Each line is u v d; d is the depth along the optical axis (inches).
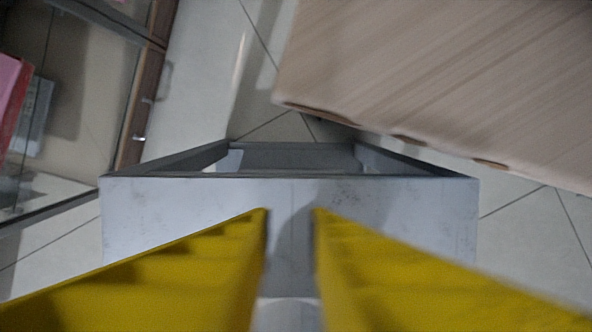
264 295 17.12
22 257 47.95
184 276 2.96
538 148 11.02
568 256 48.66
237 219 4.51
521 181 47.28
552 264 48.79
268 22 44.41
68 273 48.30
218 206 16.55
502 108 10.85
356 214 16.66
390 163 25.77
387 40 10.56
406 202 16.61
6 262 48.02
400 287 2.42
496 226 48.03
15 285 48.44
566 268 48.88
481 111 10.85
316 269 4.47
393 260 2.99
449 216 16.71
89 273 2.60
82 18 28.02
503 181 47.26
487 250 48.45
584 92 10.81
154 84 43.61
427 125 10.89
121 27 32.58
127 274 2.86
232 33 44.54
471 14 10.49
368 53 10.60
